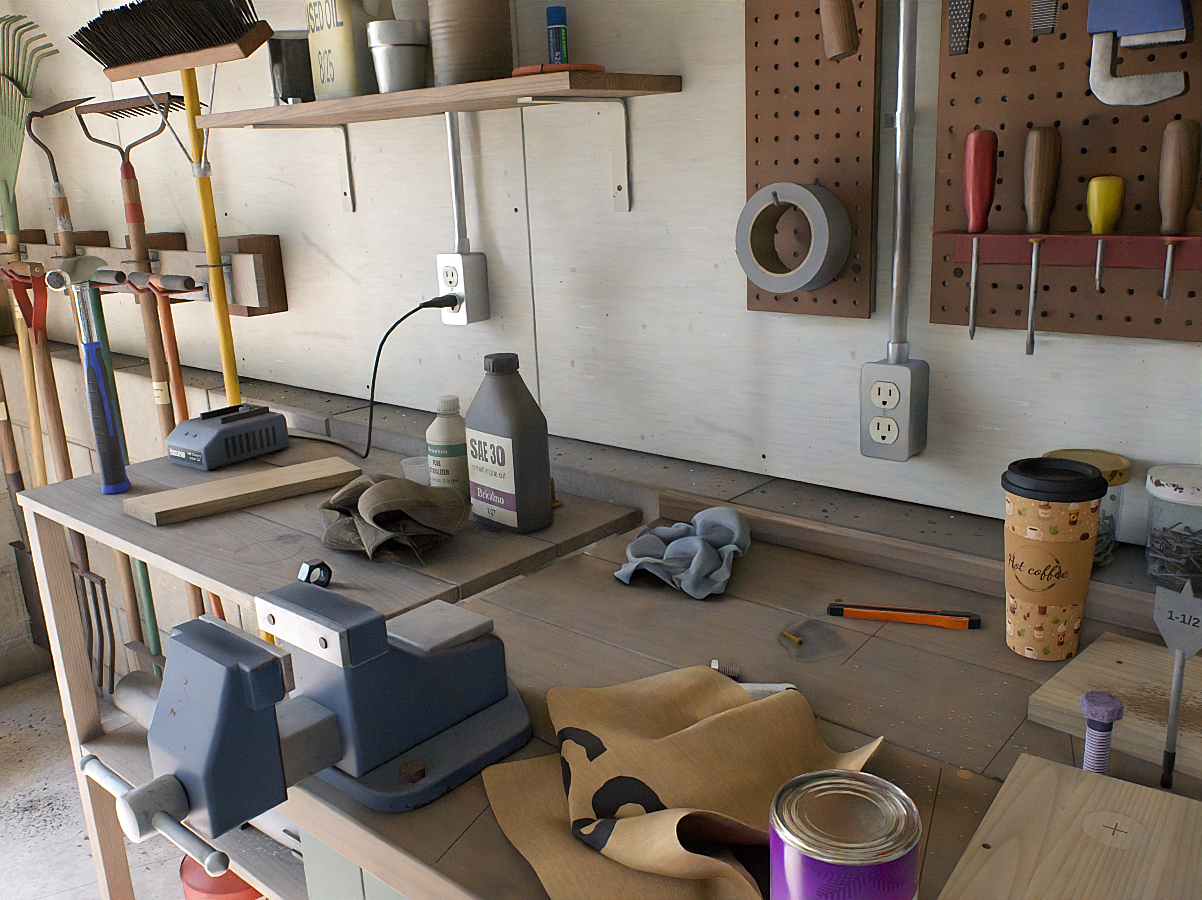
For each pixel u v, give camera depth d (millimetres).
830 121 1128
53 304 2669
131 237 1997
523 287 1532
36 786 2409
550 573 1133
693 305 1335
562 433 1547
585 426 1512
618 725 746
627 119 1337
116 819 1672
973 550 1058
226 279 1877
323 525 1254
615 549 1194
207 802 654
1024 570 880
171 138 2096
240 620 2164
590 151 1389
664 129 1303
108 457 1479
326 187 1793
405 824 712
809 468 1276
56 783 2417
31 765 2497
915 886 511
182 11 1591
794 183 1102
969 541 1083
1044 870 610
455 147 1520
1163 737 739
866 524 1145
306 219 1853
